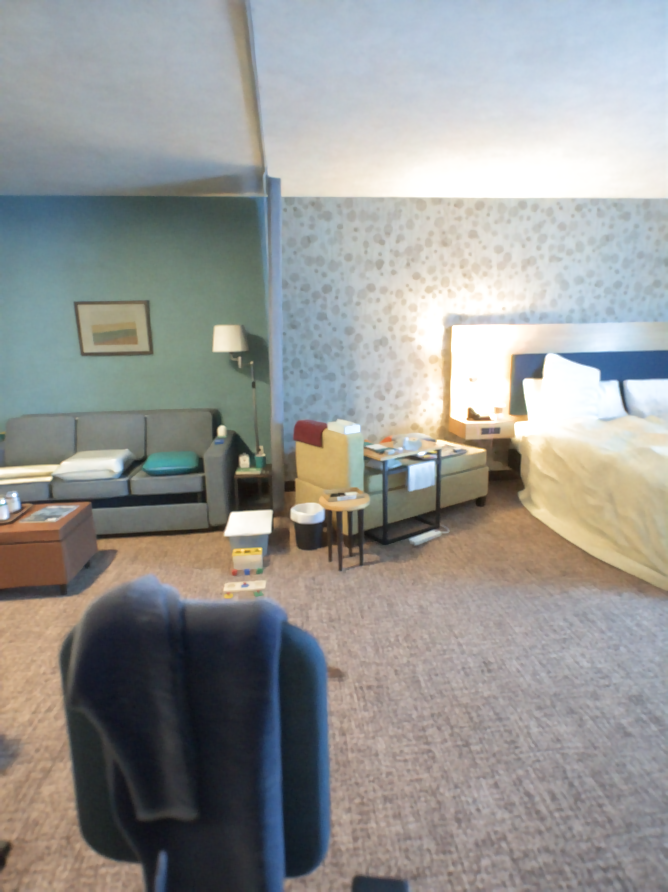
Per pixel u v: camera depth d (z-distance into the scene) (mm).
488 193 4122
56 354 4146
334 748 1706
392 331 4400
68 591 2838
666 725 1772
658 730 1750
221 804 722
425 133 2875
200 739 727
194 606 741
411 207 4193
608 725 1778
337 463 3281
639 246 4470
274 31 1892
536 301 4478
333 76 2227
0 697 1993
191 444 4004
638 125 2834
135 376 4251
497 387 4561
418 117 2663
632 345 4612
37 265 3988
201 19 1812
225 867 731
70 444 3933
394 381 4498
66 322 4101
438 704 1899
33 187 3685
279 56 2060
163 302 4147
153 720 707
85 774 782
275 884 706
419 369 4499
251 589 2798
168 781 713
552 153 3242
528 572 2934
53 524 2722
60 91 2301
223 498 3584
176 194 3943
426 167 3453
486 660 2149
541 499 3924
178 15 1786
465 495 3910
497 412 4291
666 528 2659
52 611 2629
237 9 1762
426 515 3910
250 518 3399
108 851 802
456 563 3072
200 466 3849
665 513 2662
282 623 738
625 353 4562
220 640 701
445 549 3278
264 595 2742
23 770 1648
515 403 4553
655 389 4534
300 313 4283
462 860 1332
